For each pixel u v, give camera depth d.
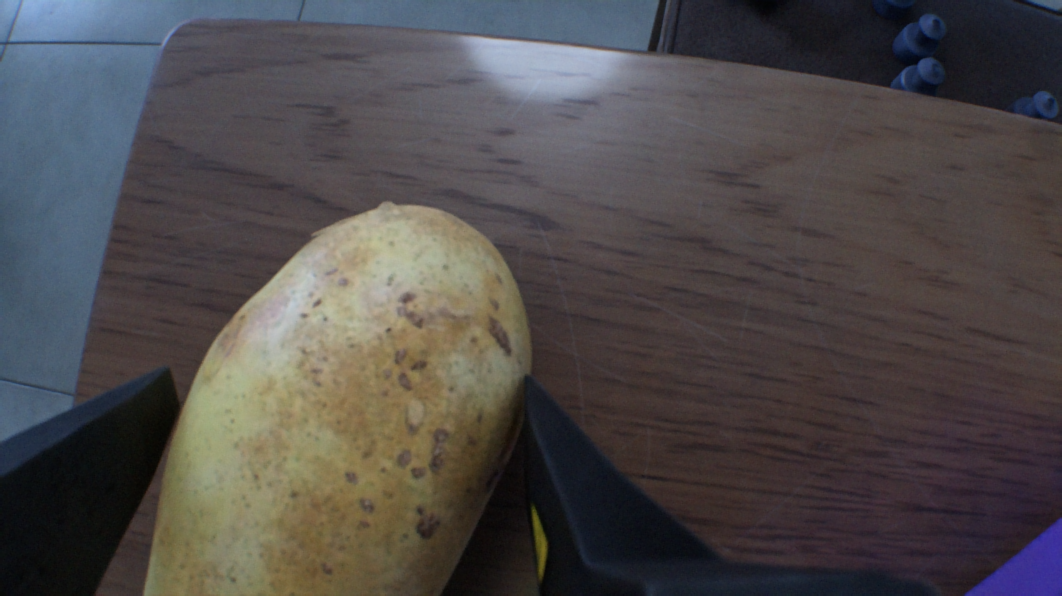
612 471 0.091
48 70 1.026
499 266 0.128
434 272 0.117
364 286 0.113
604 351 0.158
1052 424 0.150
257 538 0.102
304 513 0.103
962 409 0.152
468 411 0.114
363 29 0.175
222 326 0.164
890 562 0.147
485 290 0.121
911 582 0.051
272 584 0.102
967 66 0.481
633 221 0.163
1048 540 0.131
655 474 0.153
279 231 0.167
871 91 0.166
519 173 0.166
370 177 0.168
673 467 0.153
